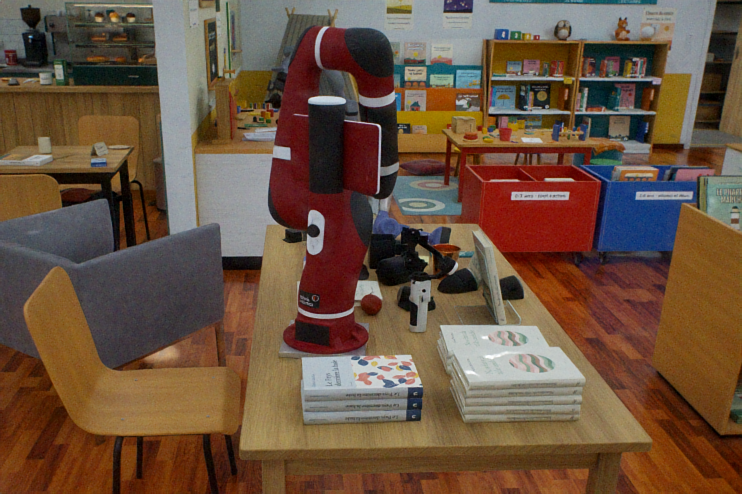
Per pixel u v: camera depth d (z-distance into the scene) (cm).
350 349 186.6
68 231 316.5
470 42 811.2
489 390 155.8
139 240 520.9
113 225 411.1
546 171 504.0
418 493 257.5
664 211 468.3
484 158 805.2
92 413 215.8
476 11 804.1
